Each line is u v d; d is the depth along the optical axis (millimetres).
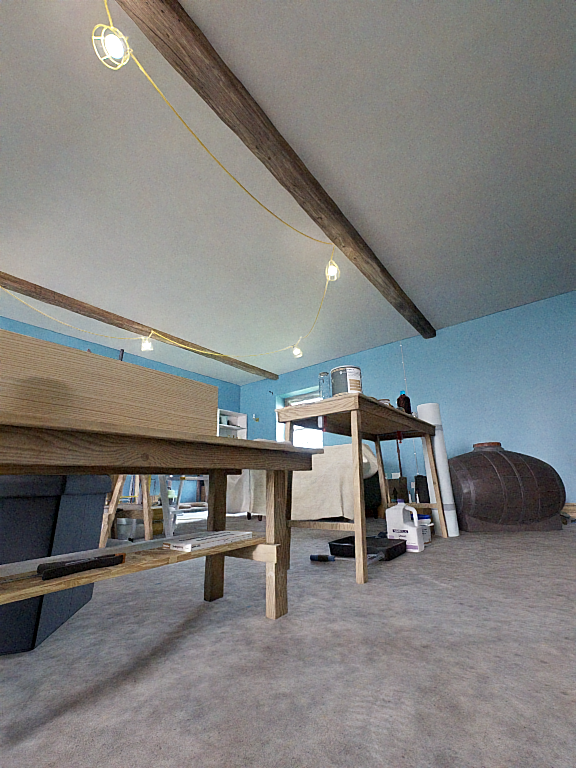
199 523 3807
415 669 721
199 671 739
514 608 1048
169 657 805
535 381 4318
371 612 1036
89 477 1164
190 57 1774
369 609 1061
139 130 2223
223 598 1208
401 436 2616
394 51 1867
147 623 1012
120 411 708
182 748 527
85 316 4519
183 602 1183
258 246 3295
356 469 1487
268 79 1969
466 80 2013
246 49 1837
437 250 3440
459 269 3761
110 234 3097
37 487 959
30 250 3280
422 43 1840
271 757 504
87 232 3068
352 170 2538
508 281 4025
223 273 3692
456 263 3656
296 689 662
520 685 662
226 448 925
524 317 4541
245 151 2372
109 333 5020
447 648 807
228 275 3729
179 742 540
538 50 1897
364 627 931
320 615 1024
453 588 1248
